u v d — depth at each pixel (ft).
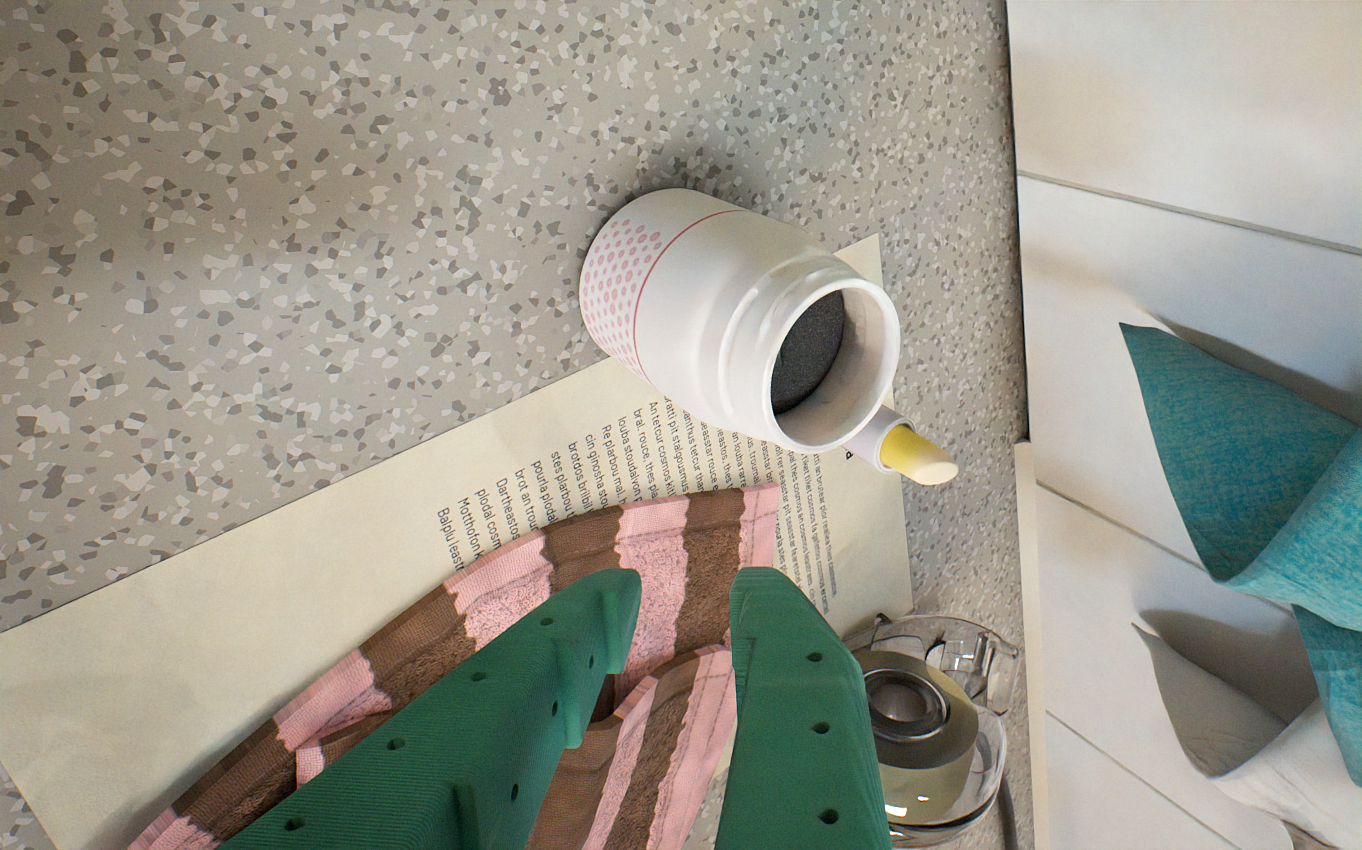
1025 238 1.114
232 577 0.552
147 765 0.527
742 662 0.294
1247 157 0.857
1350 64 0.758
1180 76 0.886
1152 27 0.893
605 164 0.707
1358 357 0.829
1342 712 0.635
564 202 0.687
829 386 0.666
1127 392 1.061
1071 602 1.257
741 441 0.857
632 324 0.632
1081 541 1.202
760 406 0.550
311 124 0.551
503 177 0.648
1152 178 0.946
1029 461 1.230
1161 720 1.187
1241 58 0.832
